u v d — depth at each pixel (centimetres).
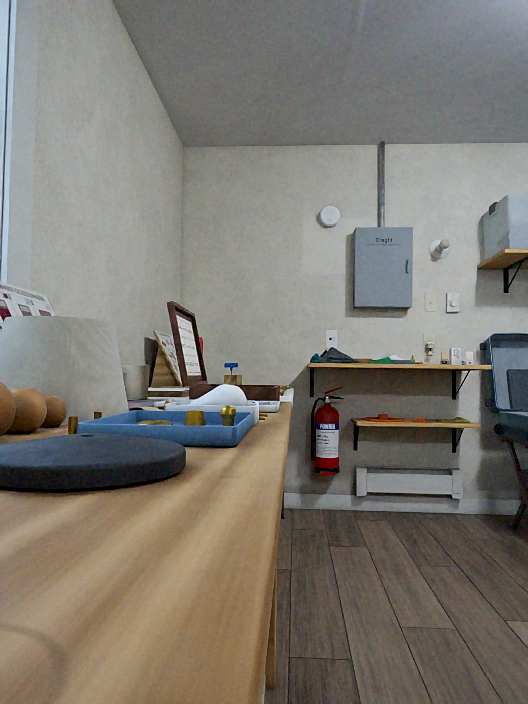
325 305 314.4
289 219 318.0
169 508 28.5
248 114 282.3
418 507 304.8
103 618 15.7
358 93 259.8
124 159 213.5
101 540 22.9
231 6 199.5
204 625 15.3
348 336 312.7
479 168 312.4
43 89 145.1
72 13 163.1
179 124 294.8
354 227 315.4
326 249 315.8
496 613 175.6
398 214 314.1
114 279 203.4
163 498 30.7
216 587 18.0
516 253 270.1
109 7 194.7
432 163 314.2
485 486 304.2
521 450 303.9
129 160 219.9
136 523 25.6
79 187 169.8
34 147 137.1
